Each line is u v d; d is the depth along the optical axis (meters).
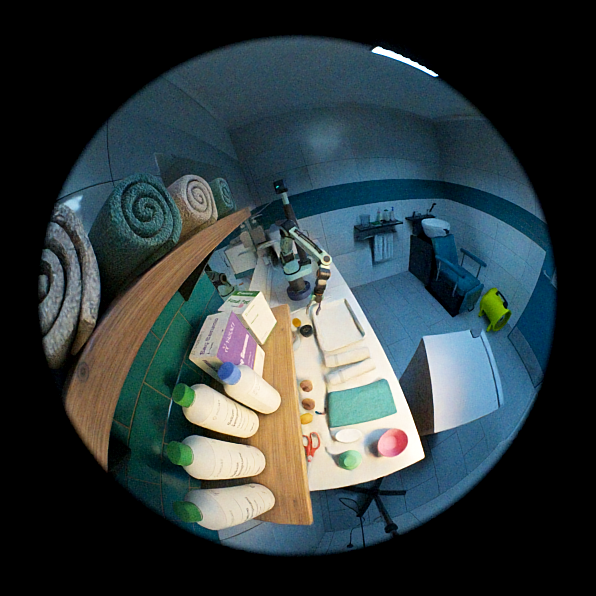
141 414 0.127
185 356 0.306
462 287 1.151
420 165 1.276
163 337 0.259
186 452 0.088
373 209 1.719
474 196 0.924
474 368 0.372
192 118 0.364
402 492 0.313
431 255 1.635
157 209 0.084
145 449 0.087
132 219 0.060
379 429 0.385
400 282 2.170
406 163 1.297
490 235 0.912
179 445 0.089
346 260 2.134
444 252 1.413
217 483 0.135
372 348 0.659
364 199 1.642
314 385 0.610
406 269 2.299
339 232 1.891
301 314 0.973
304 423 0.462
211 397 0.175
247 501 0.078
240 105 0.638
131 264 0.080
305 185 1.525
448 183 1.287
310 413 0.516
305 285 1.091
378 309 1.932
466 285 1.129
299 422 0.251
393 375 0.527
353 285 2.394
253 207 1.480
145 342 0.205
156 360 0.218
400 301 1.901
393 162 1.316
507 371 0.474
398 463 0.250
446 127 0.585
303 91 0.603
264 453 0.199
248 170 1.352
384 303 1.973
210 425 0.157
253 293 0.407
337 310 0.906
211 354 0.223
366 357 0.603
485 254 1.110
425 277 1.898
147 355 0.200
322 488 0.257
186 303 0.364
